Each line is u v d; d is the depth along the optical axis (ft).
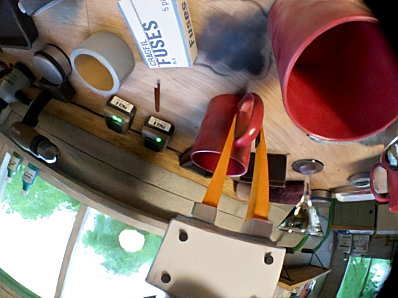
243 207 1.761
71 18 0.379
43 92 0.869
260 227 0.258
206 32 0.367
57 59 0.594
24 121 0.777
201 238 0.259
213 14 0.297
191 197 1.588
